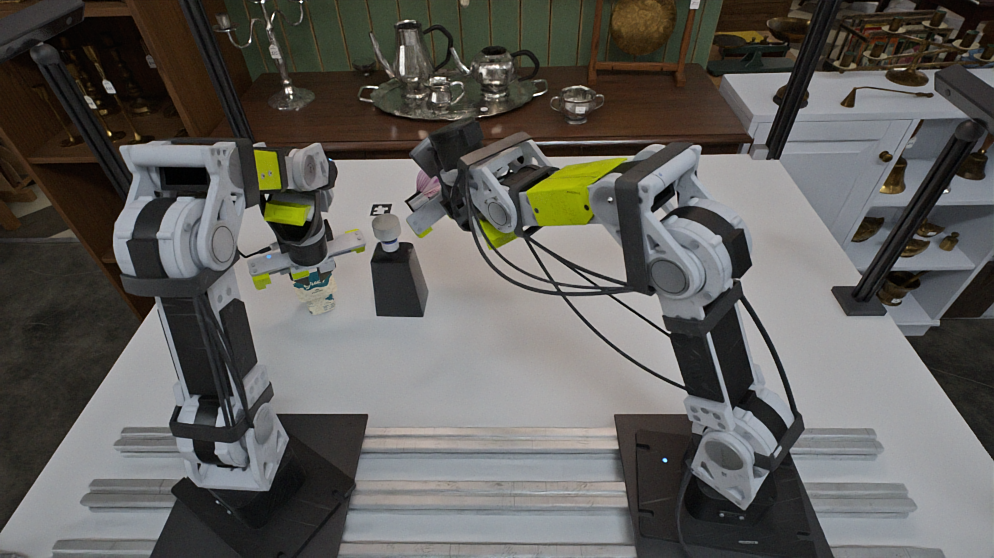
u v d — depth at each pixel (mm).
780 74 1523
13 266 2383
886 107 1357
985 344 1913
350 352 809
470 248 982
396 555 569
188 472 531
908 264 1721
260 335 839
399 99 1475
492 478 656
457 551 567
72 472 678
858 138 1391
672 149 438
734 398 482
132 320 2117
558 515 618
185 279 418
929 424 694
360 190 1133
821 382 746
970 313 1936
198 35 1011
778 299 866
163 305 468
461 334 829
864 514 601
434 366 785
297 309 879
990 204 1539
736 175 1136
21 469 1659
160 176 462
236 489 548
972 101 618
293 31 1564
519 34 1566
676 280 423
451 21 1540
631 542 597
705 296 423
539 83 1535
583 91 1349
